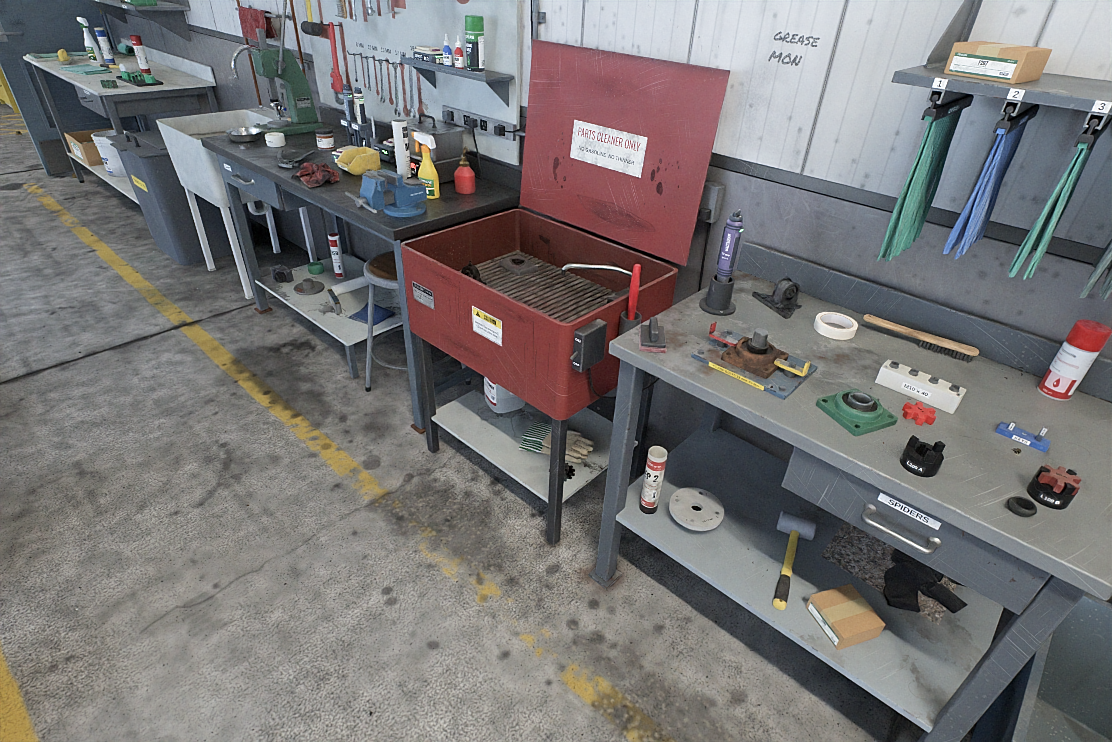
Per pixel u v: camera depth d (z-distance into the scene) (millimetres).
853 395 1282
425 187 2158
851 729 1637
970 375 1444
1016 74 1079
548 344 1653
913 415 1284
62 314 3196
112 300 3344
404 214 2112
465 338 1919
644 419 2226
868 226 1610
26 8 4475
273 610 1842
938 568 1157
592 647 1795
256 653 1728
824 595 1542
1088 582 974
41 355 2880
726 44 1672
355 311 2981
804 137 1631
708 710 1660
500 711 1630
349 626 1811
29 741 1512
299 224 3921
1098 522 1065
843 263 1692
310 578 1942
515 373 1811
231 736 1545
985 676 1190
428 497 2255
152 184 3428
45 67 4060
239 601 1861
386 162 2645
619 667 1748
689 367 1411
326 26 2825
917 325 1592
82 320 3157
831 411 1274
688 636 1840
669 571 2034
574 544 2108
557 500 1980
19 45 4524
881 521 1199
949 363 1485
